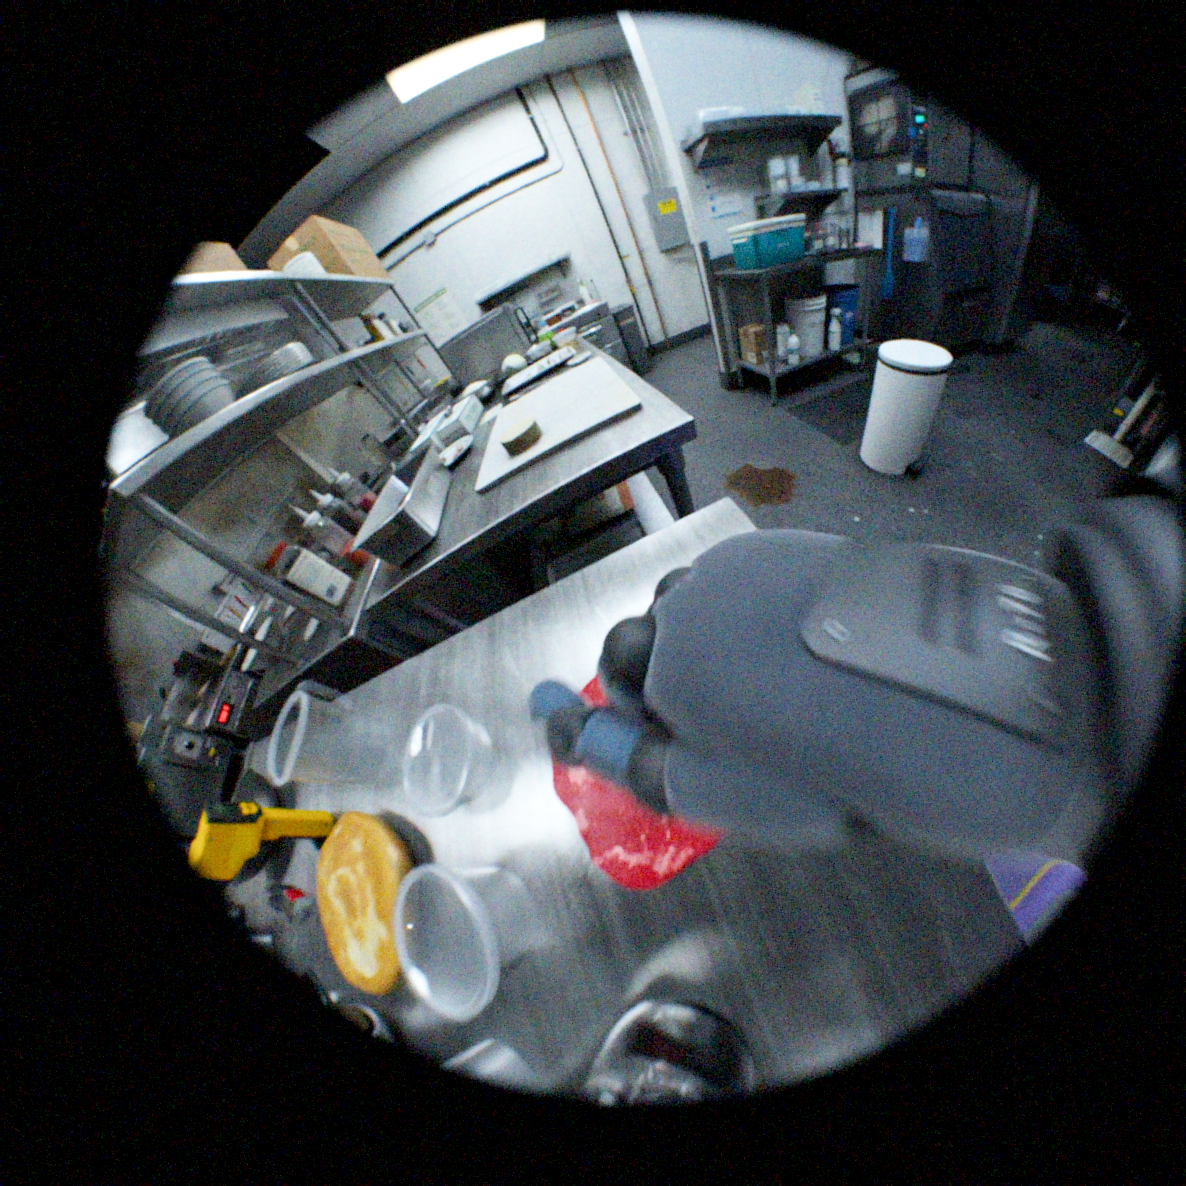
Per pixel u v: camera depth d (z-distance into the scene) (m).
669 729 0.060
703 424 2.017
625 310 2.455
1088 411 0.869
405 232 1.582
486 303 2.381
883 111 0.570
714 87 0.656
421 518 0.475
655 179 1.858
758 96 0.692
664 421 0.455
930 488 1.114
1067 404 0.967
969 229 0.859
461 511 0.535
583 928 0.152
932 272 1.107
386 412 2.736
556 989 0.120
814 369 2.028
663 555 0.348
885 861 0.124
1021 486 0.908
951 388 1.416
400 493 0.624
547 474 0.484
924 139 0.587
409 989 0.117
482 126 1.152
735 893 0.145
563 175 1.691
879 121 0.636
